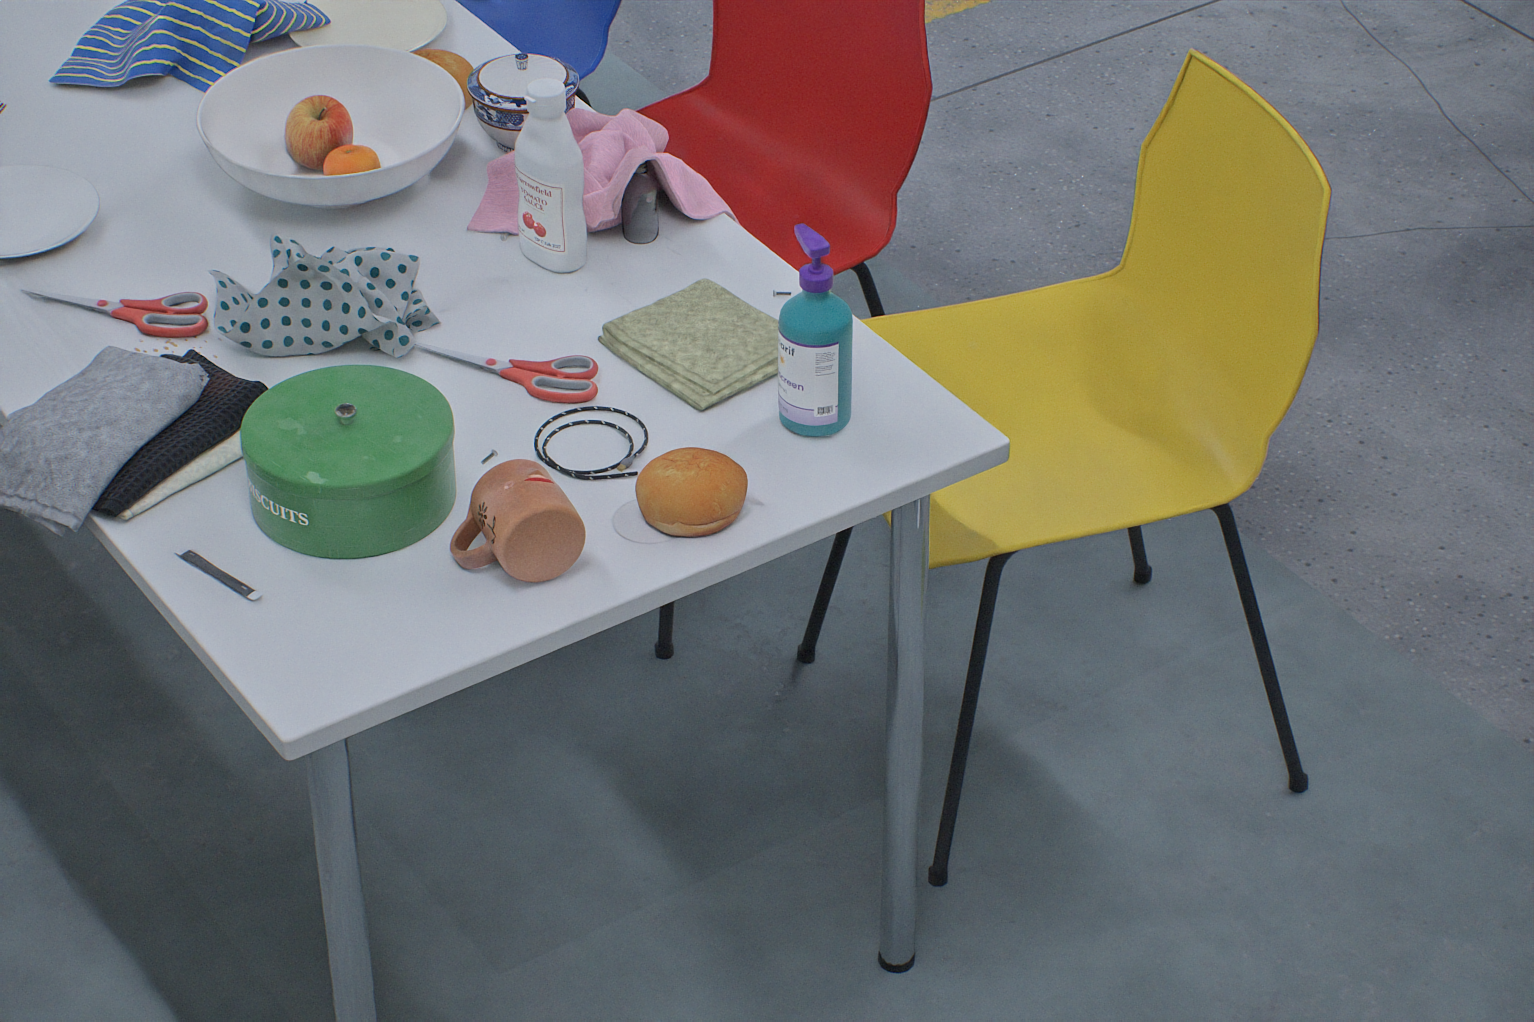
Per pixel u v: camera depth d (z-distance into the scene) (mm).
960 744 3639
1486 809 3830
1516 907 3697
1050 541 3461
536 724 3948
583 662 4043
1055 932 3663
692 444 3167
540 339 3313
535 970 3613
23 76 3746
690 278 3406
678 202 3456
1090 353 3787
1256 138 3587
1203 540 4247
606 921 3675
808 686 4007
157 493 3082
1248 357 3633
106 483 3062
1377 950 3641
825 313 3104
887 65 3951
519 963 3622
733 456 3151
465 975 3606
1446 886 3724
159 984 3594
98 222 3492
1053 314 3832
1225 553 4224
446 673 2888
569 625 2945
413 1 3868
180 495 3099
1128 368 3762
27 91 3718
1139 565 4152
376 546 3014
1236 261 3652
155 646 4067
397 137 3582
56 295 3362
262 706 2850
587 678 4018
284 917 3679
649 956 3631
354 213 3508
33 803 3832
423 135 3563
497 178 3549
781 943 3648
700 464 3048
